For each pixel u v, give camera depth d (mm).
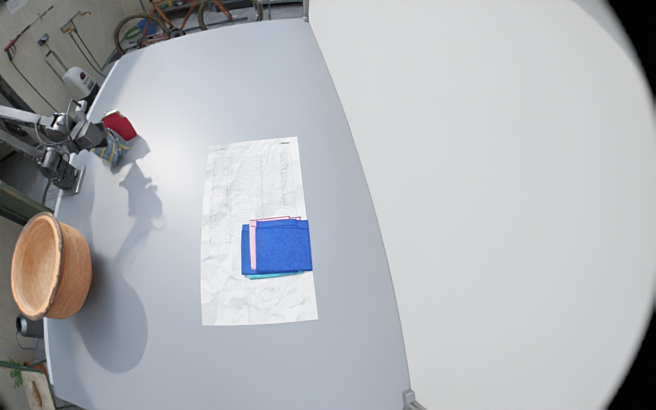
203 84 892
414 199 444
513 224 207
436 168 355
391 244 582
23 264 379
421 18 286
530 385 146
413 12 299
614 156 76
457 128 285
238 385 477
